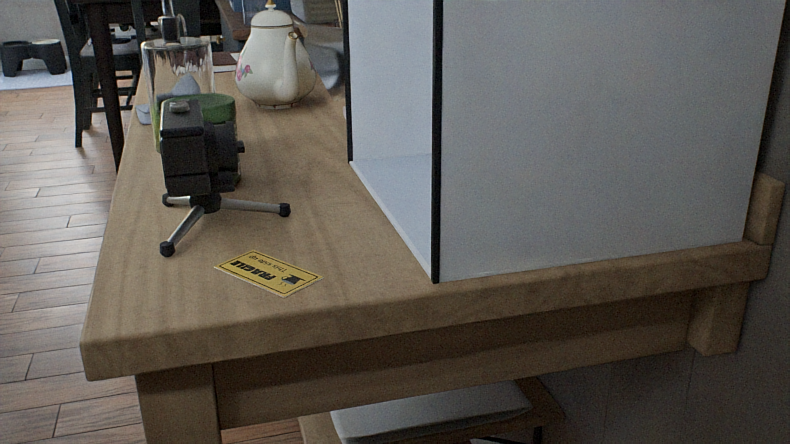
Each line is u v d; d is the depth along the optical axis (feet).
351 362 2.175
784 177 2.167
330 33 2.888
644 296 2.167
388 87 2.925
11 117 13.939
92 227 8.912
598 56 1.896
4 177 10.689
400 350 2.205
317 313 1.898
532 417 3.726
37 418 5.507
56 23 18.205
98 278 2.069
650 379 2.975
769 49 2.025
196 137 2.135
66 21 11.329
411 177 2.791
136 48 11.720
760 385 2.363
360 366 2.189
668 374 2.850
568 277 2.067
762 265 2.243
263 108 3.890
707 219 2.184
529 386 3.970
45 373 6.052
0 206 9.603
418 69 2.931
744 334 2.409
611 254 2.138
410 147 3.044
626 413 3.186
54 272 7.785
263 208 2.443
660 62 1.950
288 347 1.912
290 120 3.654
